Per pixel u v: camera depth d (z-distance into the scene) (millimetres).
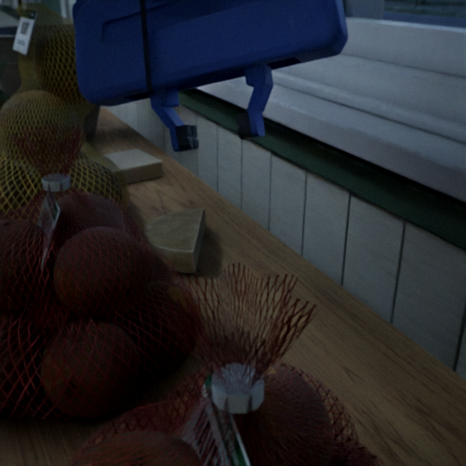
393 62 685
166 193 894
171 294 469
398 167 530
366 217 667
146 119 1374
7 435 424
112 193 701
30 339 432
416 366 500
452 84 560
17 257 426
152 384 478
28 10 670
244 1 383
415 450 412
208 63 393
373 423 436
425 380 483
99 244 421
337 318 570
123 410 449
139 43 410
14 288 416
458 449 413
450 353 581
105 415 444
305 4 367
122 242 430
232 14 384
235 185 980
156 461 230
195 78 401
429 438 422
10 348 407
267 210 889
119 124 1303
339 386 476
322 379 484
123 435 246
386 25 685
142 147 1131
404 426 434
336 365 501
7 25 3792
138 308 461
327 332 547
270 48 378
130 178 934
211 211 826
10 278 414
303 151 745
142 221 792
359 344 530
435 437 423
